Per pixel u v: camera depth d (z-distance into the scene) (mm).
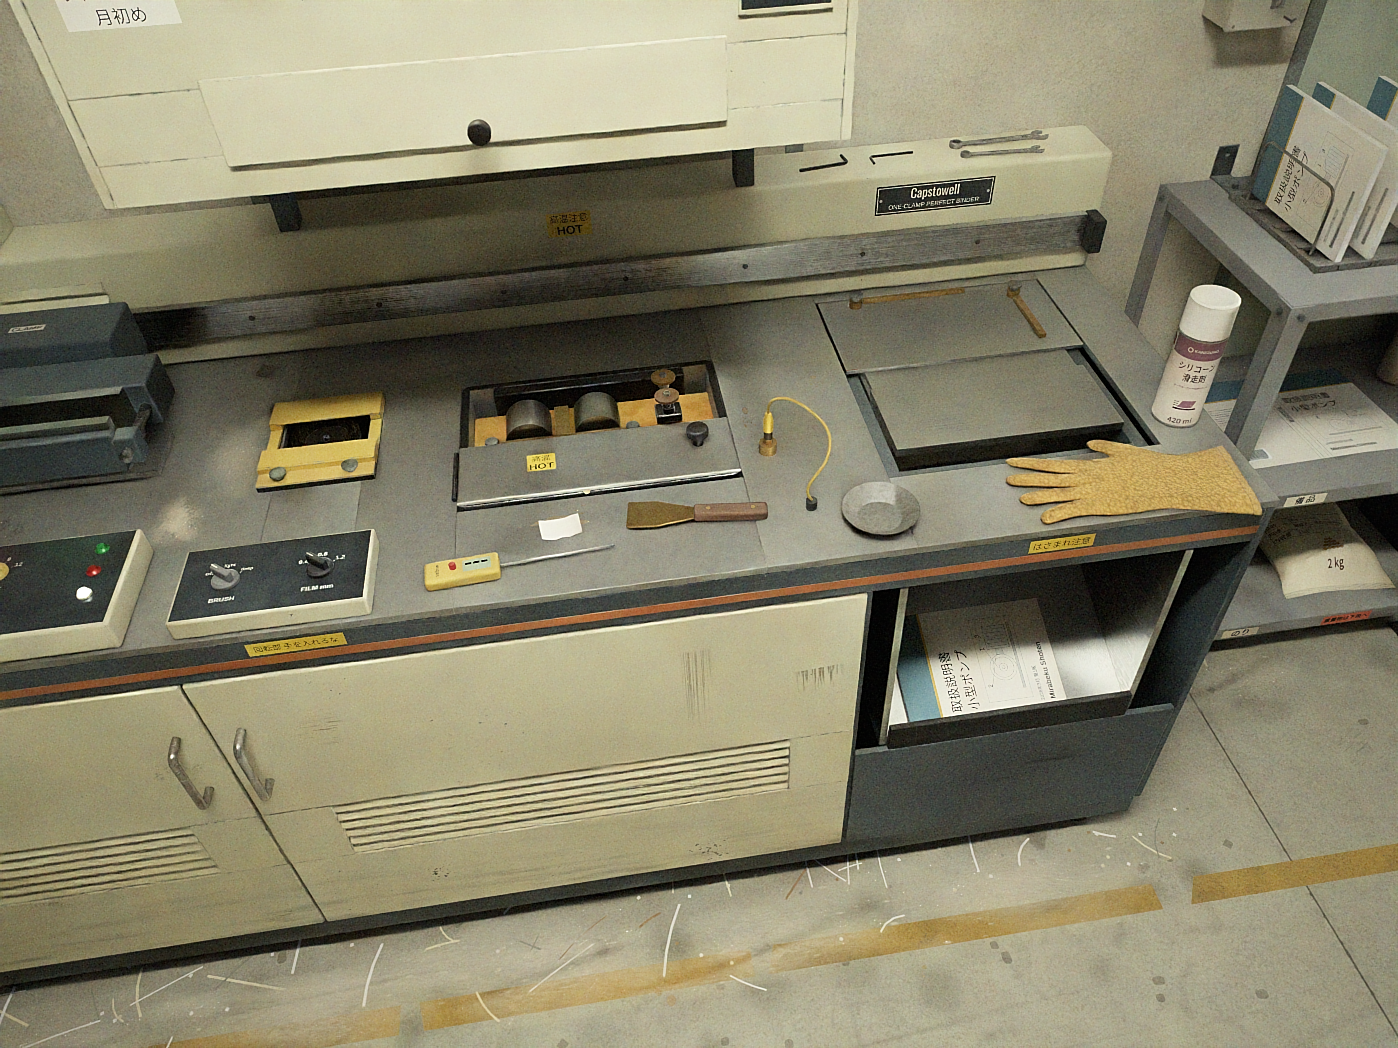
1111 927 1845
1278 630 2210
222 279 1614
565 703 1449
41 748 1351
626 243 1675
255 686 1331
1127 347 1653
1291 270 1693
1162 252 2044
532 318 1743
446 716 1430
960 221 1738
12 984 1826
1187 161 1915
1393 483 1939
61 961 1717
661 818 1691
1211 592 1551
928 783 1746
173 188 1048
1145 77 1792
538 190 1660
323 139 1031
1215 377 2188
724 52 1031
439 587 1308
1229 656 2277
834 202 1680
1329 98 1721
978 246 1758
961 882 1915
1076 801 1865
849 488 1429
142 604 1313
